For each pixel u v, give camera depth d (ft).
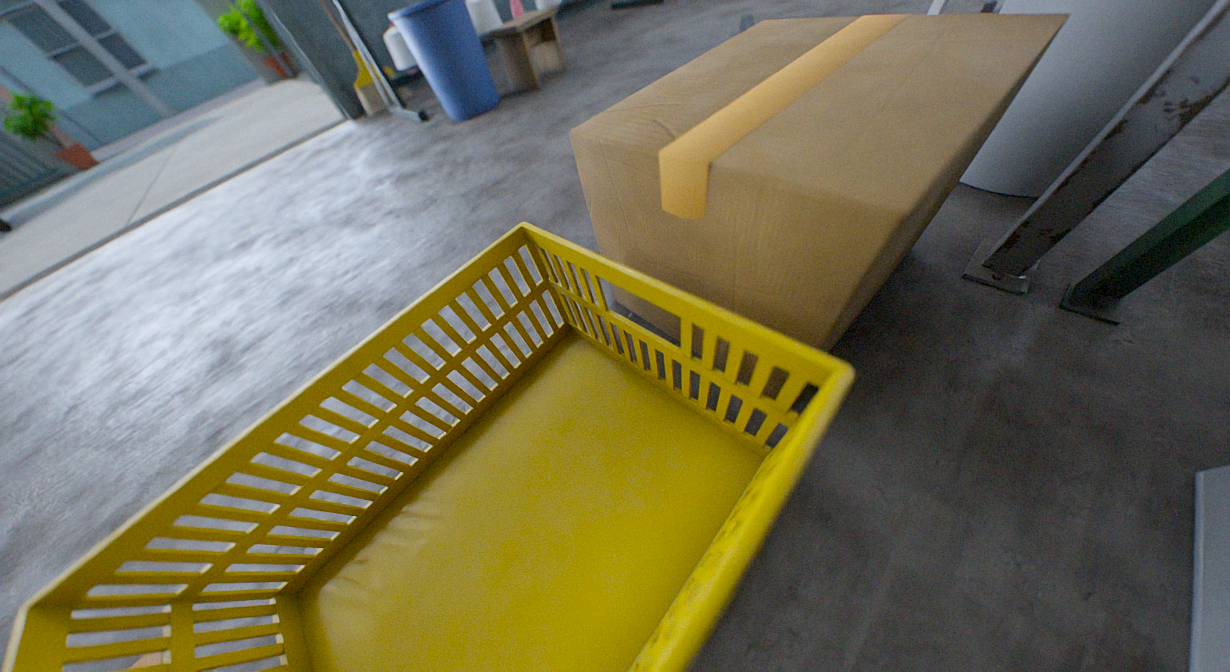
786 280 0.784
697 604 0.434
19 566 1.505
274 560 1.027
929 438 1.036
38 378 2.690
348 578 1.142
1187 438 0.881
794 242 0.701
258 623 1.129
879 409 1.122
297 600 1.132
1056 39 1.184
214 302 2.763
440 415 1.513
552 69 4.917
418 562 1.127
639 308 1.538
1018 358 1.117
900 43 0.923
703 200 0.814
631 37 5.299
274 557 1.022
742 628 0.867
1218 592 0.672
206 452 1.697
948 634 0.775
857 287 0.664
